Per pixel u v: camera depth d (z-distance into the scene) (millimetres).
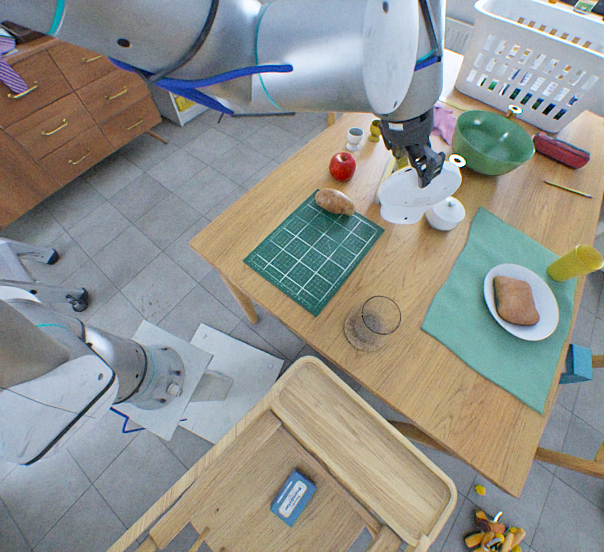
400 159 469
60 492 968
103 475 1005
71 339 278
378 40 162
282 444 621
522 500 993
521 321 543
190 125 1995
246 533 536
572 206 739
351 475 445
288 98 236
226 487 576
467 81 944
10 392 184
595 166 831
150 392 507
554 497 995
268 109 272
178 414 574
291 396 505
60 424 235
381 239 659
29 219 1576
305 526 546
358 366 527
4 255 1129
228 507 558
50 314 299
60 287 1180
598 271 1505
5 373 177
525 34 730
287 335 1300
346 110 227
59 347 240
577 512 969
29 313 272
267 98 248
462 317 573
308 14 178
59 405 224
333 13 167
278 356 1255
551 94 807
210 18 157
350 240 652
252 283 600
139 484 999
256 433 486
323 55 184
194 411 1124
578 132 918
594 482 1016
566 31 846
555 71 754
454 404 495
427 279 614
